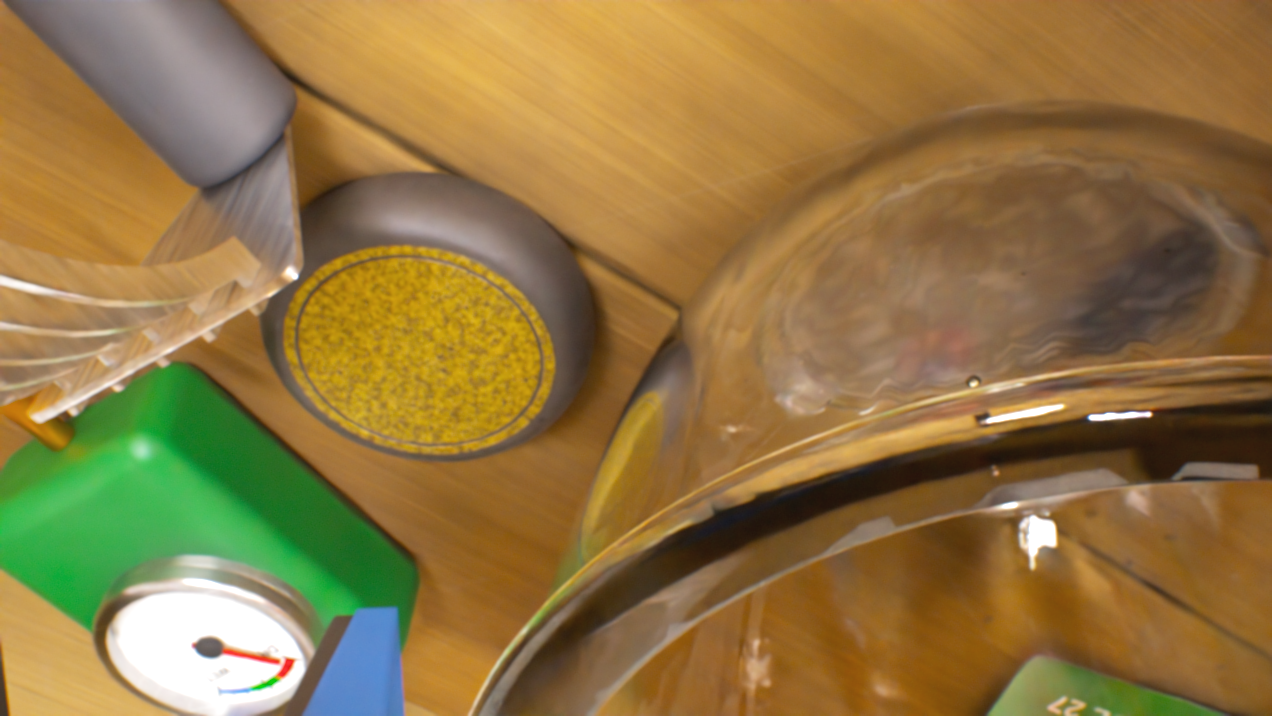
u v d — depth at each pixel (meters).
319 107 0.242
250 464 0.276
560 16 0.227
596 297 0.262
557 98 0.236
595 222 0.252
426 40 0.231
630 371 0.273
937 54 0.227
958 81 0.230
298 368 0.255
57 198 0.256
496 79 0.235
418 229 0.235
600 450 0.287
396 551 0.303
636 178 0.245
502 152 0.244
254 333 0.273
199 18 0.215
